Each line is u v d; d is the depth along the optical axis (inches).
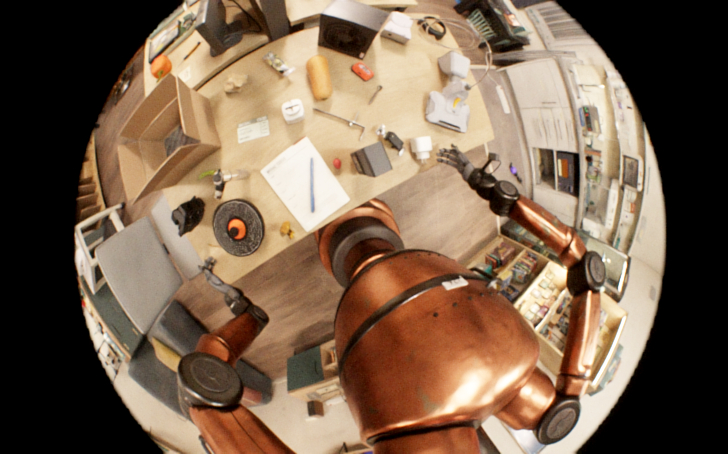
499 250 67.30
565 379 5.26
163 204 19.74
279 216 18.53
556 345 30.89
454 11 30.38
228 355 7.60
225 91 11.59
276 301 53.45
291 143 16.33
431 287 10.18
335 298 59.09
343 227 29.43
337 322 14.58
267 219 18.22
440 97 17.00
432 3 28.13
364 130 17.90
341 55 13.84
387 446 4.41
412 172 21.04
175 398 21.98
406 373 6.79
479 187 15.62
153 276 16.88
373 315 10.38
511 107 52.38
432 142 20.35
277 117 14.87
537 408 4.91
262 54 11.17
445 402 5.00
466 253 69.74
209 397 3.59
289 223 18.78
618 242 27.33
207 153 12.77
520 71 34.61
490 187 14.78
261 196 17.22
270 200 17.67
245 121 13.83
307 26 11.99
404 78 16.56
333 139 17.41
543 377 6.57
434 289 10.08
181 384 3.09
